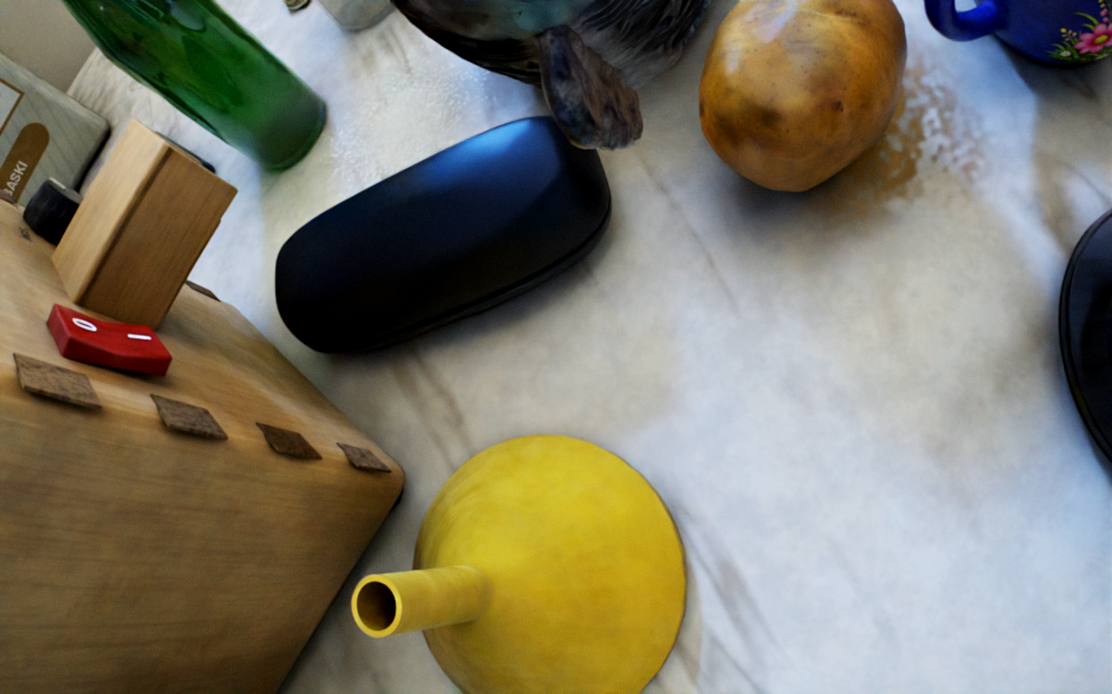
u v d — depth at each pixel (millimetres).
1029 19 168
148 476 138
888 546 177
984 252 189
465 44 80
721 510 203
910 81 218
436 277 232
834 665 172
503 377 252
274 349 283
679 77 262
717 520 202
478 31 76
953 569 166
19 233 172
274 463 175
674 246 239
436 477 250
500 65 89
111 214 162
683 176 247
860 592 176
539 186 217
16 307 128
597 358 238
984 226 191
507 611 165
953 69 211
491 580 166
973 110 203
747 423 208
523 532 181
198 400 164
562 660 175
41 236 187
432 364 268
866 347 199
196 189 176
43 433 110
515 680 179
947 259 194
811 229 219
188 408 153
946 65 213
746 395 211
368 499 222
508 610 166
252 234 349
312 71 379
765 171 190
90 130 481
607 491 201
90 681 146
